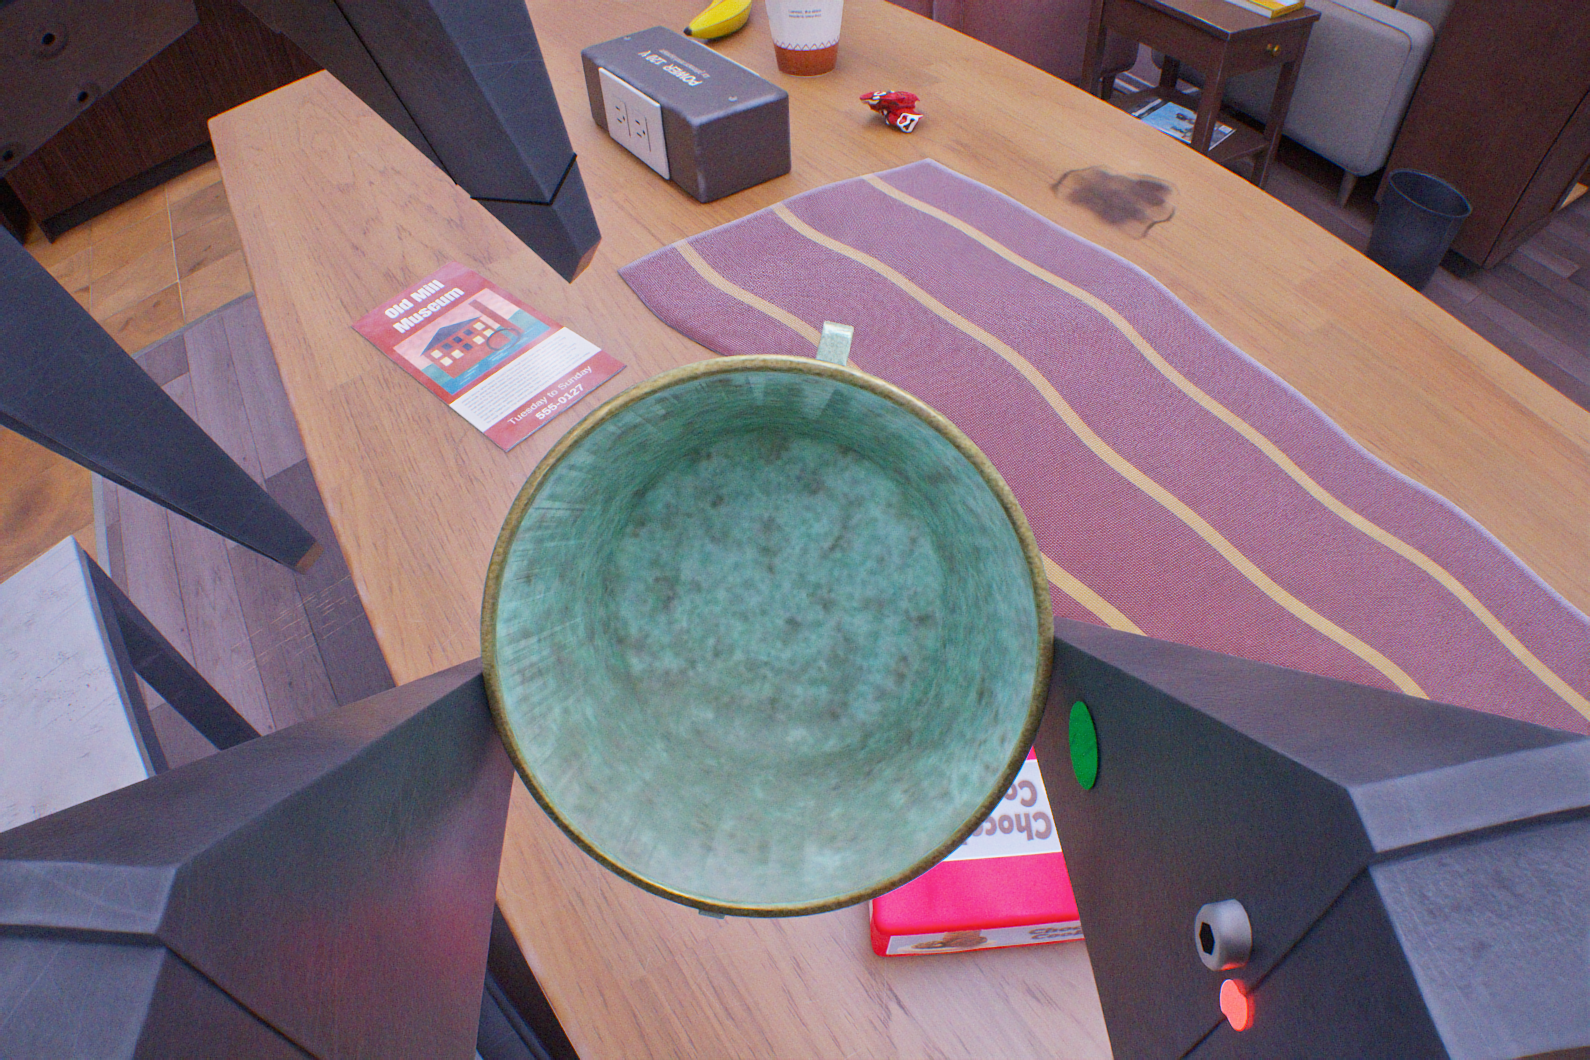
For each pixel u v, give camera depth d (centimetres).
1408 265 202.0
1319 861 5.6
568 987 36.0
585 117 83.1
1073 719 11.4
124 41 12.0
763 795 15.9
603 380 58.3
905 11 97.7
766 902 13.0
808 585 17.1
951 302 61.5
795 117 80.2
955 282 62.9
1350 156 217.6
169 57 256.5
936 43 91.0
